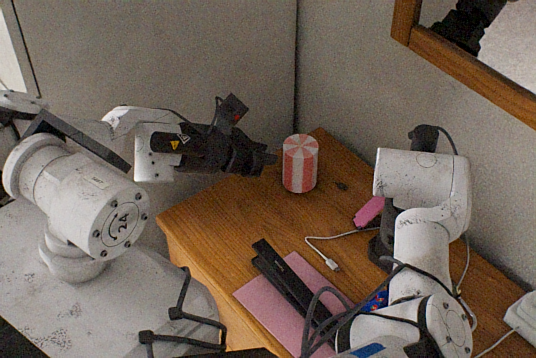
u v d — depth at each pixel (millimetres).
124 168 593
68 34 1169
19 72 1164
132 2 1210
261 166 1289
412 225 863
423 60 1262
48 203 568
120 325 586
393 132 1429
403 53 1297
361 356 660
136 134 1189
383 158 927
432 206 939
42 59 1166
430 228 855
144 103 1363
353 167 1499
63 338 570
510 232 1280
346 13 1380
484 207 1307
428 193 923
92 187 547
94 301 604
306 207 1422
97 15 1182
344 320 698
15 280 613
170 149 1149
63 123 594
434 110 1299
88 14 1170
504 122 1171
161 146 1135
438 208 873
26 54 1144
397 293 811
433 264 822
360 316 791
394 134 1429
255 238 1369
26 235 658
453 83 1227
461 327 744
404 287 808
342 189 1455
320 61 1526
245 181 1474
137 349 571
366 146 1529
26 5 1092
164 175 1178
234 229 1385
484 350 1195
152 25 1265
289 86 1607
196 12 1311
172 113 1200
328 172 1489
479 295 1272
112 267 637
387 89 1382
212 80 1442
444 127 1297
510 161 1200
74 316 589
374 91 1419
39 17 1118
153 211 1567
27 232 661
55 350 560
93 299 605
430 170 916
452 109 1259
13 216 676
